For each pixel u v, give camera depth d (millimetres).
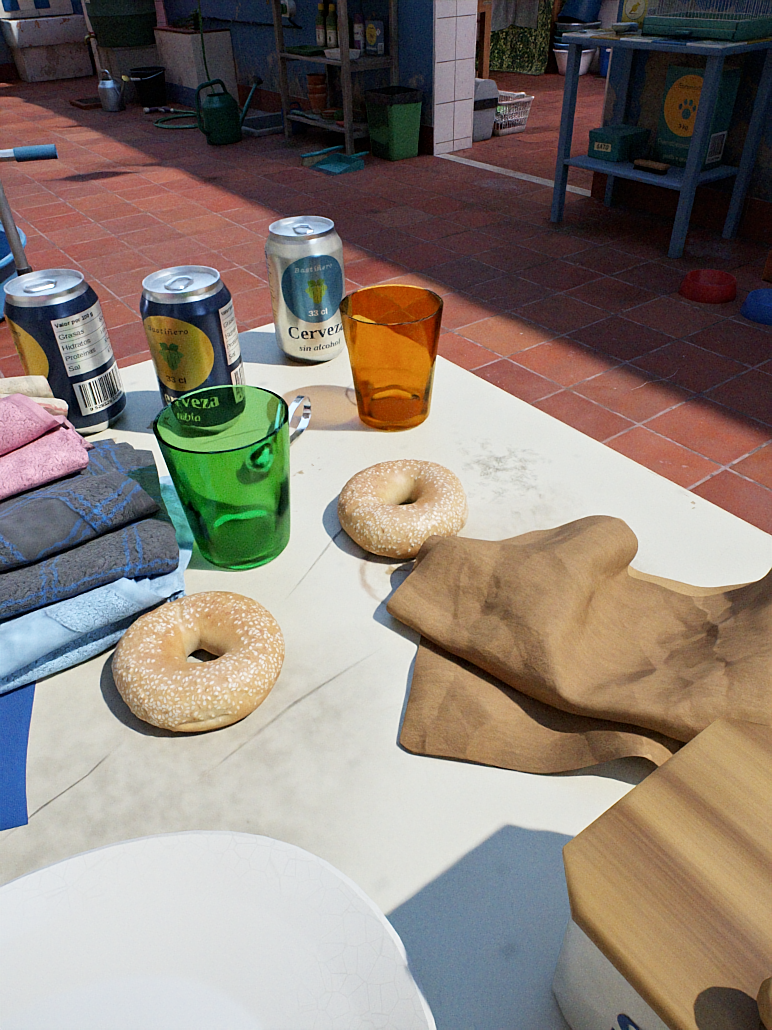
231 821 320
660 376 2092
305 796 329
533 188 3691
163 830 318
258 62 5484
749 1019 175
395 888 296
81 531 391
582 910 196
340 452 550
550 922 283
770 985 165
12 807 328
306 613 419
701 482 1687
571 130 3026
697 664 344
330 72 4788
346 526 460
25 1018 258
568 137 3035
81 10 7665
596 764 337
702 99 2517
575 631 364
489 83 4388
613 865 205
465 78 4199
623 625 389
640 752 317
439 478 471
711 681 324
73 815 325
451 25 3989
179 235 3271
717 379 2067
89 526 394
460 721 347
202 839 288
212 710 346
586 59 6461
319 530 478
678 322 2375
